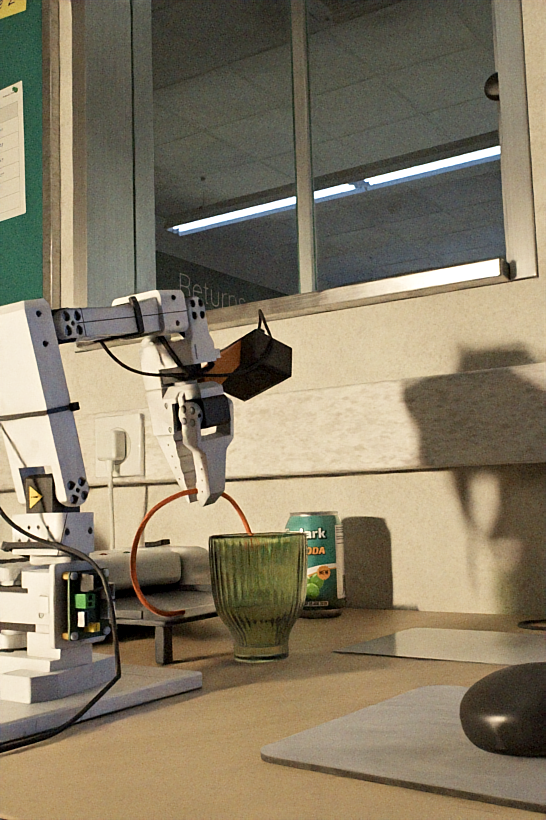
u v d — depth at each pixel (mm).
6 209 1441
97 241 1370
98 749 466
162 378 753
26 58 1443
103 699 541
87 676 571
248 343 793
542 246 976
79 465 622
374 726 480
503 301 995
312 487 1111
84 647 572
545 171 980
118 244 1409
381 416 1014
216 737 483
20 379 612
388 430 1008
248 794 385
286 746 446
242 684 626
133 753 456
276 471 1086
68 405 617
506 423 935
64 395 617
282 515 1132
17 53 1456
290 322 1146
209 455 737
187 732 496
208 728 503
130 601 863
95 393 1324
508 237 994
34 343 600
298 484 1122
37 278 1391
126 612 726
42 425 609
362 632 861
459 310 1023
